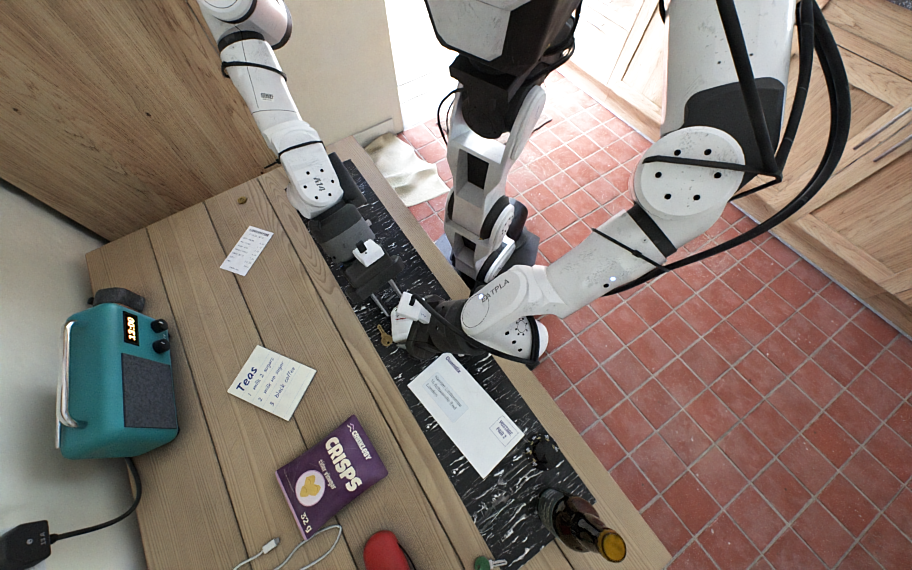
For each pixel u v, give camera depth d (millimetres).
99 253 817
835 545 1136
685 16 280
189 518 577
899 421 1296
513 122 659
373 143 1928
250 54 451
